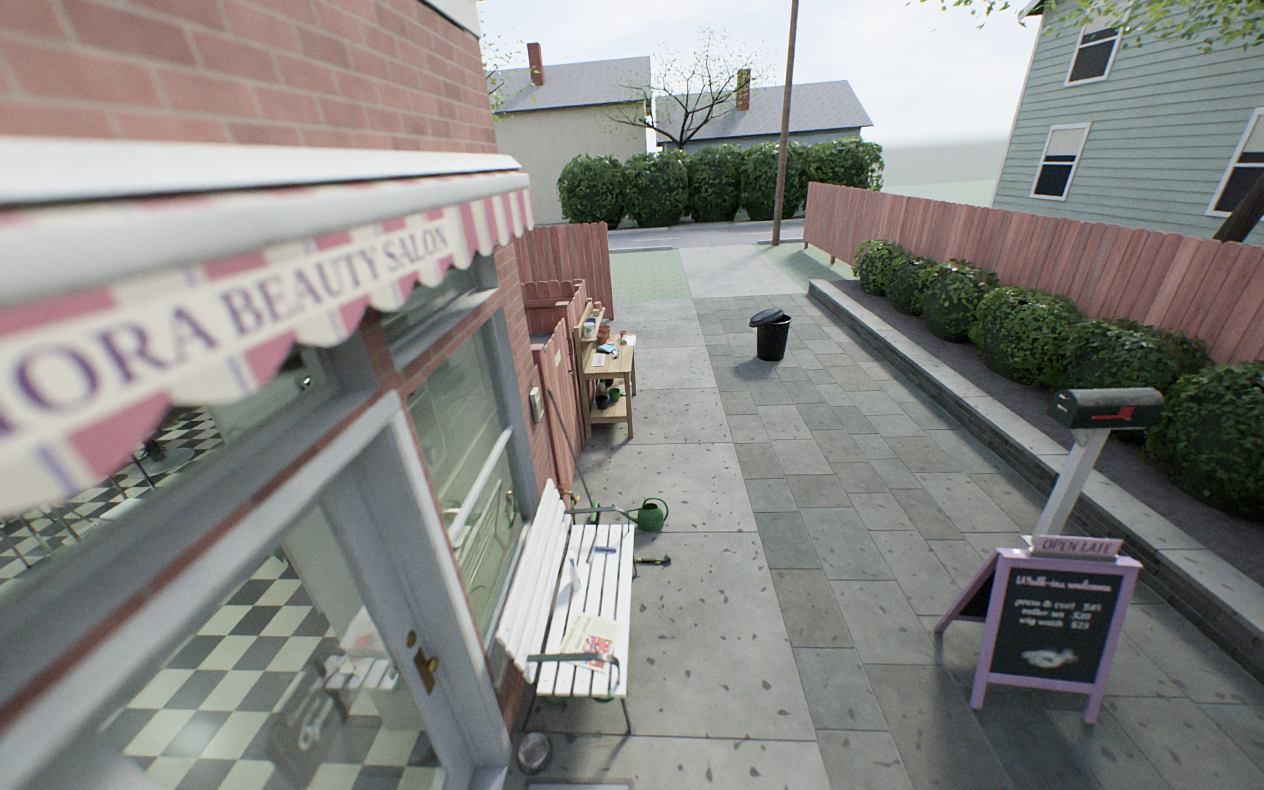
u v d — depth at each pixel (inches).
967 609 102.47
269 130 40.05
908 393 215.70
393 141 59.17
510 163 86.31
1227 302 140.18
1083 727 90.98
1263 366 121.75
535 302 218.32
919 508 148.00
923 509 147.48
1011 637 90.14
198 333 24.35
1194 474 129.71
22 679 23.98
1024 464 157.16
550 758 92.04
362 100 53.09
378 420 53.08
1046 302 183.53
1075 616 86.90
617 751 92.71
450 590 69.58
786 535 141.52
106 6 28.29
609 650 94.05
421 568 66.66
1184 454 131.72
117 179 22.76
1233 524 122.52
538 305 218.90
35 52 24.95
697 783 87.08
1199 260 147.05
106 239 20.59
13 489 17.25
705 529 146.08
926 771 86.37
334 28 48.75
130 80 29.46
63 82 26.10
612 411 196.20
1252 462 117.73
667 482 168.56
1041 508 144.41
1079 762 86.03
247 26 38.18
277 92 41.04
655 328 322.85
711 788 86.25
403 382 59.69
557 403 148.53
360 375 53.93
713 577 129.28
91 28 27.49
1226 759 84.91
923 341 247.43
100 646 26.93
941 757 88.16
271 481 39.10
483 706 82.24
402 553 65.47
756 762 89.44
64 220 20.23
